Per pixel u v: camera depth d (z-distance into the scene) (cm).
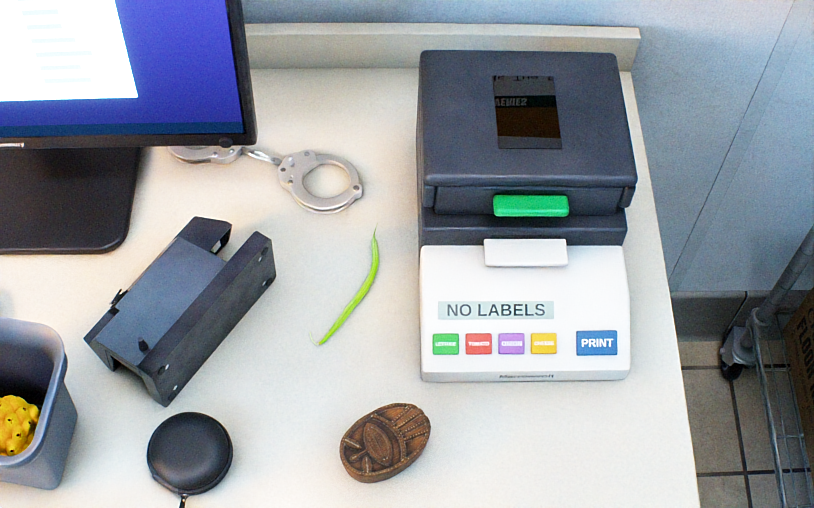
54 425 88.8
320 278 104.9
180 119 97.0
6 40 87.7
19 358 88.5
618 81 99.8
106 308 102.7
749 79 126.6
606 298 97.5
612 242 99.9
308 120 115.5
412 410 94.0
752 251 163.0
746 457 173.9
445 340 96.5
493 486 93.7
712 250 162.6
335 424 96.7
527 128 96.3
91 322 101.8
